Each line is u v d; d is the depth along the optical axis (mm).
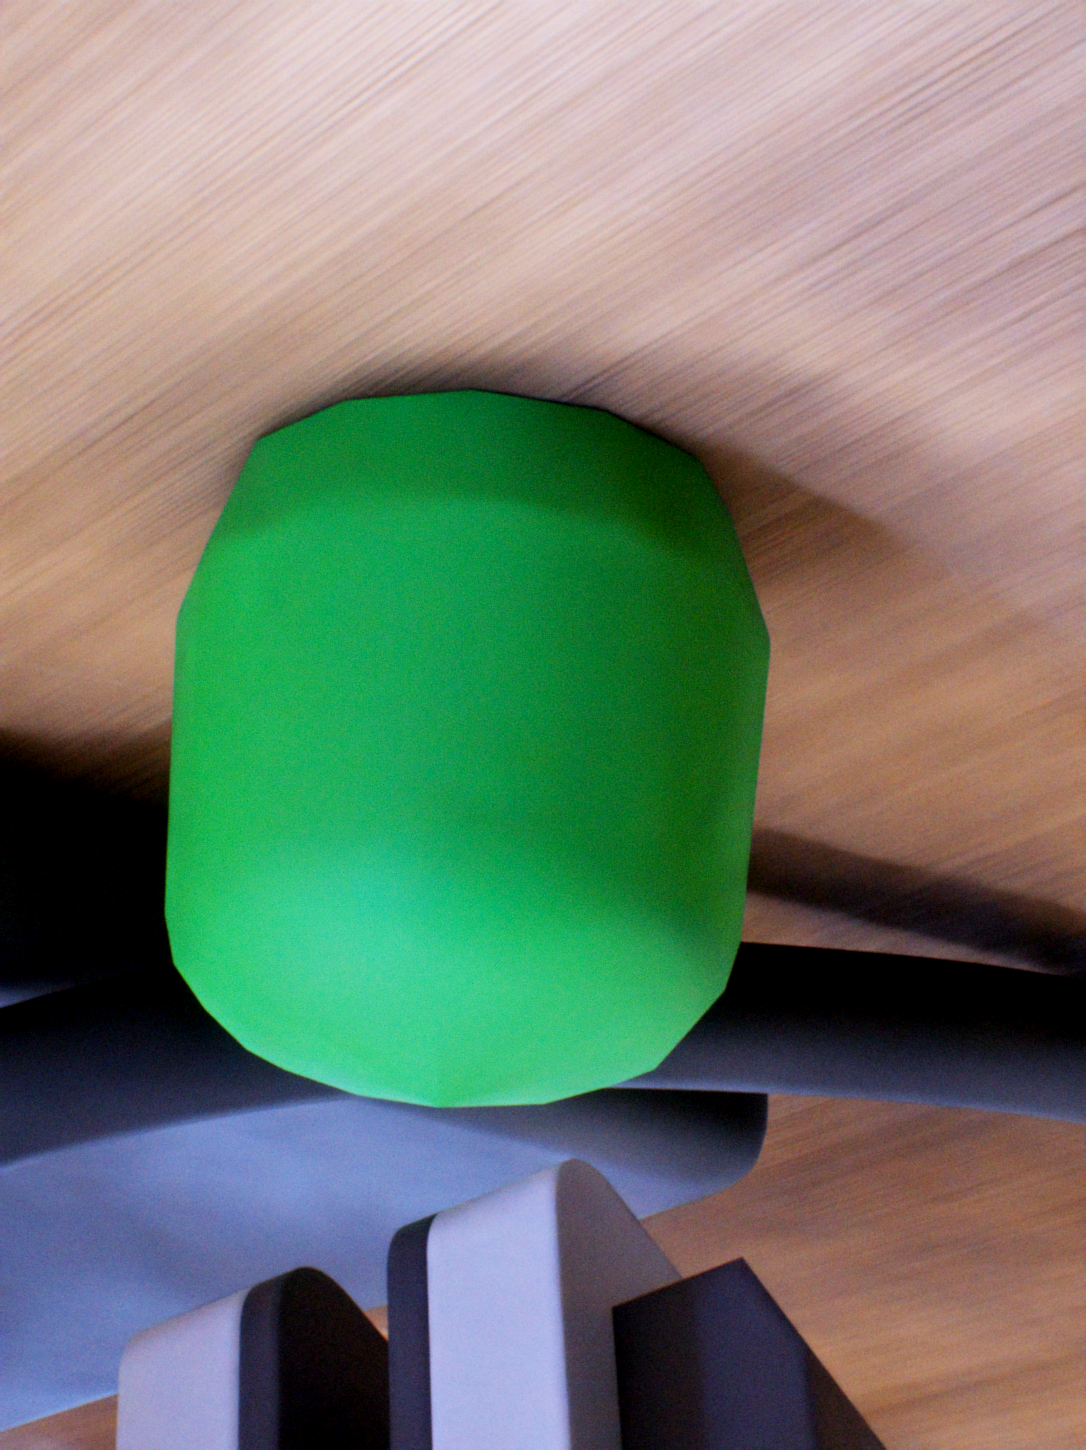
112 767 222
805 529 192
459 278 173
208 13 156
